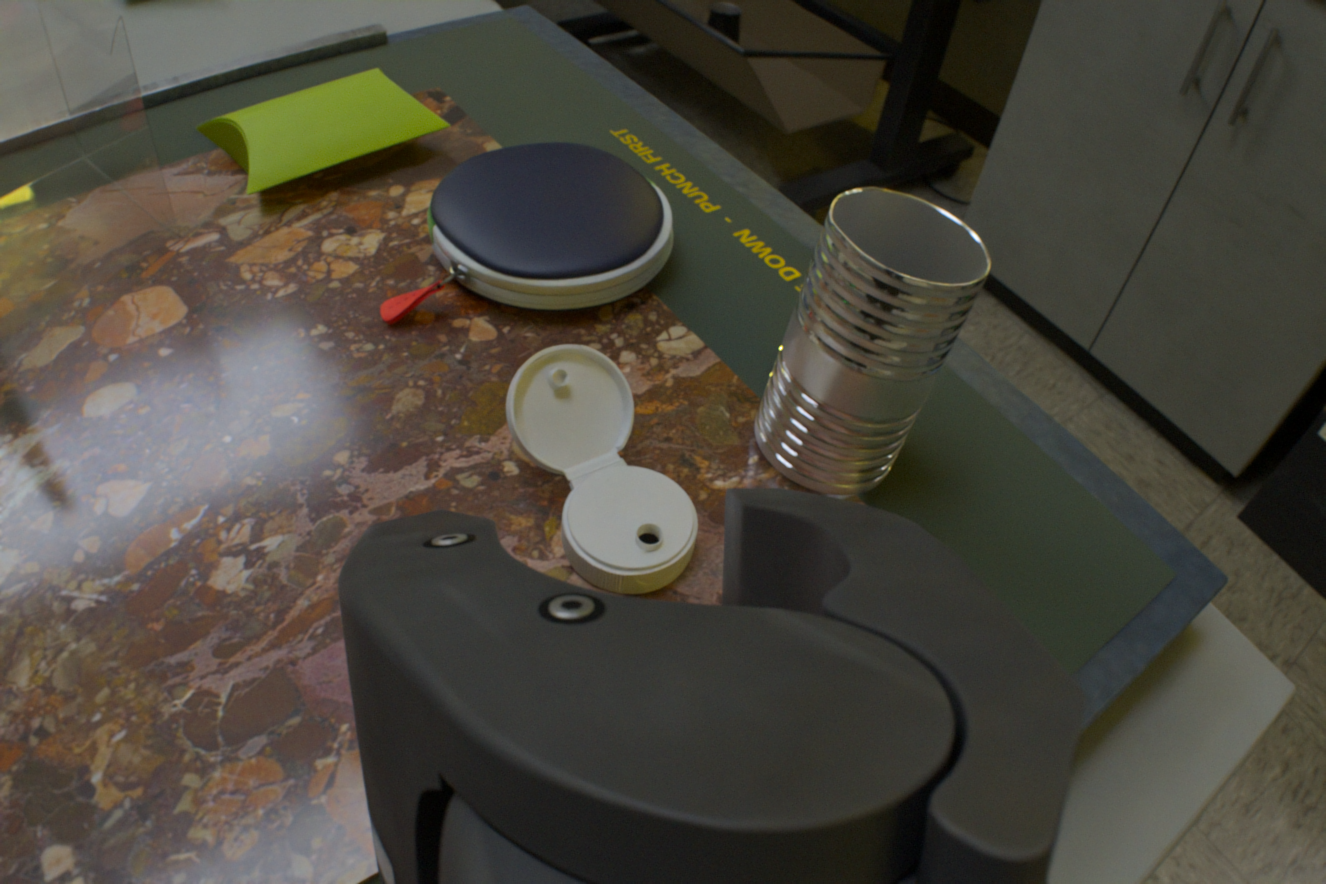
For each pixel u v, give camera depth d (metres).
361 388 0.315
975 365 0.359
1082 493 0.318
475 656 0.100
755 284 0.377
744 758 0.082
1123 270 1.581
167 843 0.207
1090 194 1.577
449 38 0.506
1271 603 1.453
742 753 0.083
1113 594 0.289
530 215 0.347
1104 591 0.290
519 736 0.085
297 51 0.469
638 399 0.324
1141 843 0.264
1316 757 1.254
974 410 0.341
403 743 0.105
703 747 0.084
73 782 0.213
